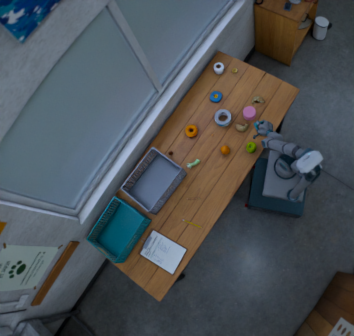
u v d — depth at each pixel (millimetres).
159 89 2179
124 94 3540
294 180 1949
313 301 2480
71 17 1135
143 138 2285
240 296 2657
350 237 2545
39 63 1142
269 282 2629
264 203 2542
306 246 2632
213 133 2286
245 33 2797
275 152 2029
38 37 1058
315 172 1243
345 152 2758
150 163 2329
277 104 2225
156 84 2107
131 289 2912
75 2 1099
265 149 2966
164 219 2201
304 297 2512
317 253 2590
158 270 2112
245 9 2484
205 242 2869
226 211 2899
